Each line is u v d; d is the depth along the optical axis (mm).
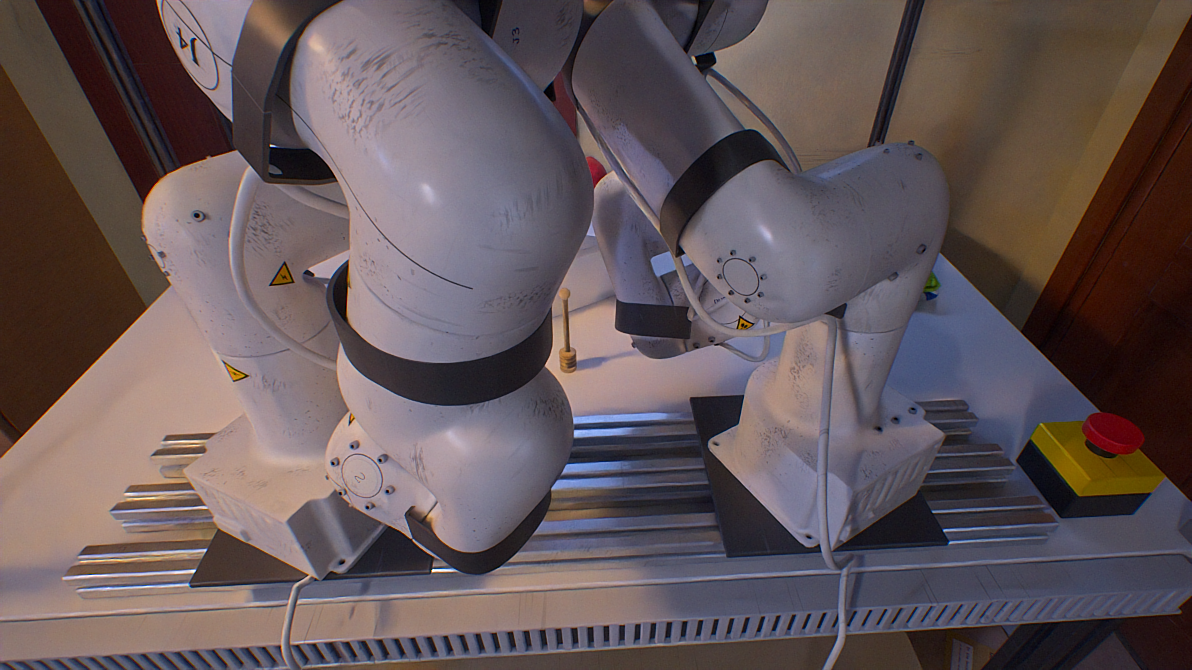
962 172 1288
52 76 1059
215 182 325
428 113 160
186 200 318
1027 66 1157
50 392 1112
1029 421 615
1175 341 1105
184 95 1110
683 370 681
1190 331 1082
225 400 642
